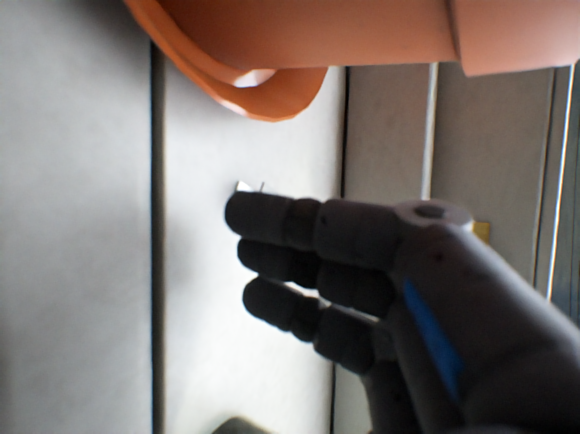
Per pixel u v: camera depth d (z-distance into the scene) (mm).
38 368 72
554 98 168
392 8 59
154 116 96
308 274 88
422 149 180
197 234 109
